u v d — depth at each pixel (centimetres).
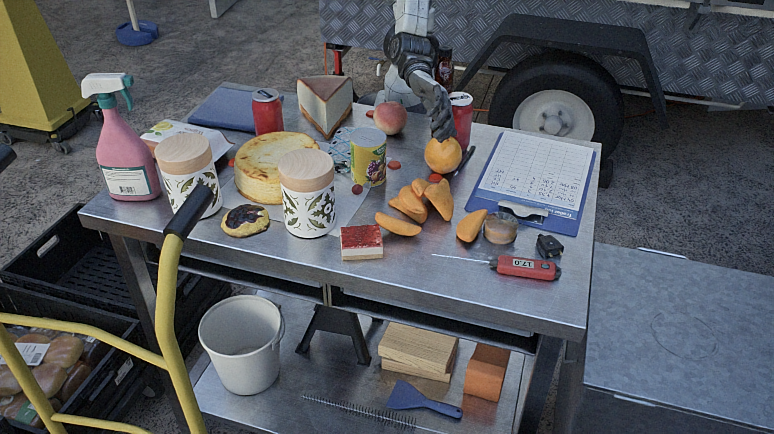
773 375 130.7
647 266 156.0
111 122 117.0
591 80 253.1
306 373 177.4
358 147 126.2
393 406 168.8
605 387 127.9
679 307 145.4
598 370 131.2
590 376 130.0
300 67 377.6
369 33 291.3
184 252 136.6
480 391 169.9
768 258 250.0
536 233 121.2
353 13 287.6
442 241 119.1
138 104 340.2
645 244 255.6
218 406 168.7
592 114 262.6
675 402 125.3
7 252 247.2
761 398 126.3
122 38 395.2
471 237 115.9
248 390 169.6
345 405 169.4
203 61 382.4
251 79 364.7
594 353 134.7
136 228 122.0
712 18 244.0
